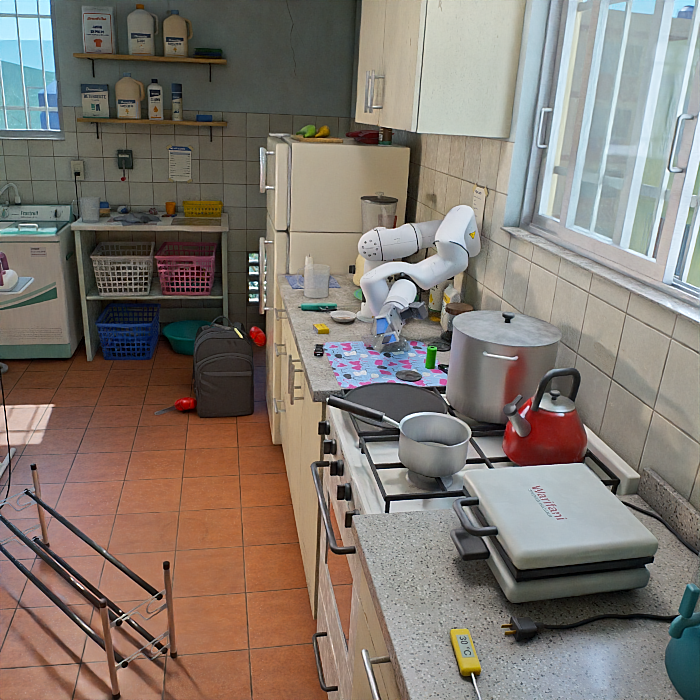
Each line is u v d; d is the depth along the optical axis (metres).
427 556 1.052
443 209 2.409
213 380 3.246
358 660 1.242
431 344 1.985
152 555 2.312
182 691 1.776
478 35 1.720
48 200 3.991
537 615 0.936
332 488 1.572
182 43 3.686
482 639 0.888
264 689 1.801
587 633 0.905
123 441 3.064
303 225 2.670
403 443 1.266
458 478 1.328
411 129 1.785
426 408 1.528
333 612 1.596
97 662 1.849
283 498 2.697
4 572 2.174
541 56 1.732
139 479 2.768
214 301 4.434
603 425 1.401
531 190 1.860
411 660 0.848
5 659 1.832
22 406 3.340
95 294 3.858
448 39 1.711
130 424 3.226
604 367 1.394
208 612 2.068
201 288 3.952
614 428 1.360
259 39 3.874
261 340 3.308
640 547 0.939
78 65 3.743
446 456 1.229
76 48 3.707
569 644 0.884
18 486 2.661
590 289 1.443
